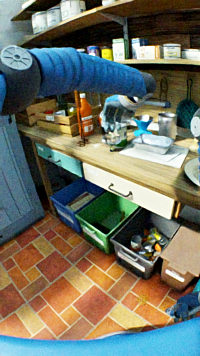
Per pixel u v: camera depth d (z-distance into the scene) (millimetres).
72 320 918
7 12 1195
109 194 1602
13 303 997
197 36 696
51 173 2254
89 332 848
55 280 1177
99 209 1556
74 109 1275
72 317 935
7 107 227
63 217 1611
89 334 835
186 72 819
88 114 1039
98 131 1153
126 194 845
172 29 757
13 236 1525
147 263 977
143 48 734
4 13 1180
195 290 875
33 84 233
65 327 875
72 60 289
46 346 98
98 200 1513
